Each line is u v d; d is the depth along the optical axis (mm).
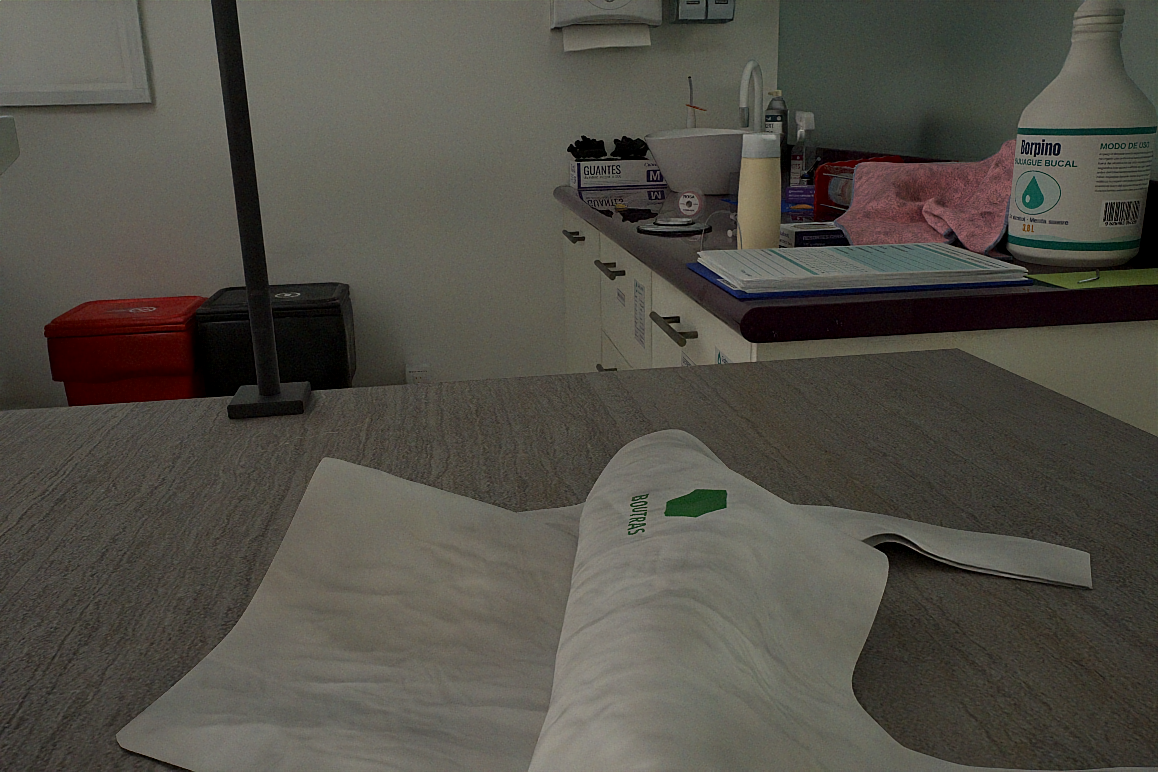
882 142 1985
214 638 450
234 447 707
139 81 2341
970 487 603
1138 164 1140
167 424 764
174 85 2373
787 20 2469
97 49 2316
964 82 1665
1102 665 412
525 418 757
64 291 2470
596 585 383
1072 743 363
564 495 606
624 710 304
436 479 637
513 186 2559
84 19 2294
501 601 442
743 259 1181
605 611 360
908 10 1844
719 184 2180
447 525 445
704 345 1234
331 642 430
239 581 504
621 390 825
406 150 2495
